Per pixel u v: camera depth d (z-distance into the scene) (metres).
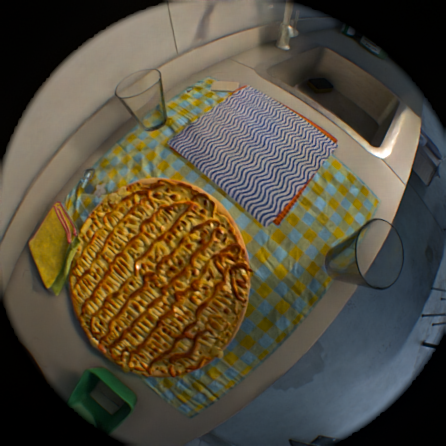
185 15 0.260
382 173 0.370
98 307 0.302
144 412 0.263
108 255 0.319
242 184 0.355
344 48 0.515
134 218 0.333
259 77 0.431
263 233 0.340
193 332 0.293
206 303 0.300
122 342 0.286
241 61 0.451
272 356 0.296
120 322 0.294
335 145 0.379
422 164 1.272
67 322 0.301
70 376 0.271
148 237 0.331
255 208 0.346
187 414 0.266
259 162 0.365
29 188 0.282
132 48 0.262
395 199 0.357
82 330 0.300
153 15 0.217
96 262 0.317
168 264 0.318
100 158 0.378
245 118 0.390
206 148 0.372
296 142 0.377
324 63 0.579
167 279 0.315
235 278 0.314
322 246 0.335
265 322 0.308
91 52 0.202
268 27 0.419
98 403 0.256
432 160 1.200
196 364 0.281
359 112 0.629
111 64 0.260
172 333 0.293
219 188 0.357
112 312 0.297
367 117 0.625
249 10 0.332
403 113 0.427
